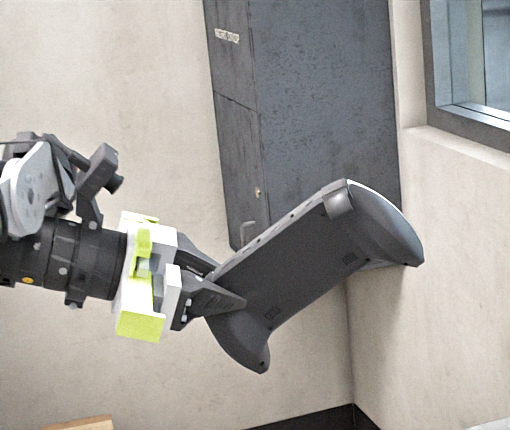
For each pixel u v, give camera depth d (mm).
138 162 2588
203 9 2505
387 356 2637
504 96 7033
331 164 2324
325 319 2839
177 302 850
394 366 2607
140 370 2712
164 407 2755
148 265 868
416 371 2487
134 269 880
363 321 2748
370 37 2285
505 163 1986
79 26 2473
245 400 2821
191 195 2648
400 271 2471
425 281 2354
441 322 2314
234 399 2811
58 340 2629
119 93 2536
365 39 2282
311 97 2275
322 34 2251
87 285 863
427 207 2279
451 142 2179
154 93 2561
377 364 2710
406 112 2328
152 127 2579
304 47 2245
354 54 2283
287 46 2233
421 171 2275
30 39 2446
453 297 2238
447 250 2226
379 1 2272
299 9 2223
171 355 2728
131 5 2498
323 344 2854
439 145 2176
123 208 2603
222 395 2798
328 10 2243
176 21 2538
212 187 2659
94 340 2657
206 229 2680
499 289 2048
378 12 2277
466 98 2313
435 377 2394
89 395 2686
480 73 2361
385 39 2296
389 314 2578
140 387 2722
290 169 2298
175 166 2618
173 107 2583
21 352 2607
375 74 2308
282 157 2286
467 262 2151
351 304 2807
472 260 2130
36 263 856
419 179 2291
